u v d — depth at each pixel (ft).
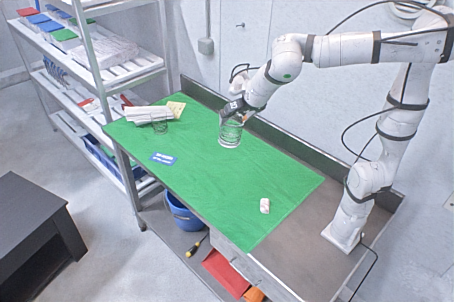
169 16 5.778
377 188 2.930
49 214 5.482
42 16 7.123
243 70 2.768
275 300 3.753
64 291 6.133
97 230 7.181
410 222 4.135
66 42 6.252
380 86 3.580
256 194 4.155
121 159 5.682
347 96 3.938
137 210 6.629
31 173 8.503
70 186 8.170
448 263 4.013
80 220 7.380
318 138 4.591
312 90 4.274
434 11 2.020
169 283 6.278
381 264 4.859
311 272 3.354
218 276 5.637
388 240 4.540
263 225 3.790
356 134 4.101
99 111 7.166
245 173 4.443
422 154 3.598
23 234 5.175
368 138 4.002
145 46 6.888
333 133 4.357
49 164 8.771
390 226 4.398
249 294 5.258
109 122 5.669
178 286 6.235
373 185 2.907
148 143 4.906
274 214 3.915
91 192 8.026
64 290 6.148
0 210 5.533
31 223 5.338
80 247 6.514
